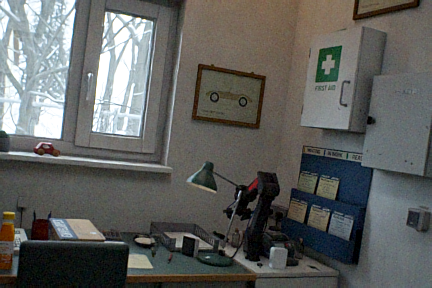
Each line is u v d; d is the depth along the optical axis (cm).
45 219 211.0
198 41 254.9
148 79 256.7
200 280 191.5
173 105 253.4
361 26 206.1
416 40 196.1
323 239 227.6
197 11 252.8
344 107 211.8
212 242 236.6
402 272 192.1
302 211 249.0
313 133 254.8
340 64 216.8
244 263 216.5
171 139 254.7
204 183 195.2
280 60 276.6
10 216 166.2
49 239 193.3
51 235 189.0
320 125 226.3
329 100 221.8
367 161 204.4
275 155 282.0
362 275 212.4
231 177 271.7
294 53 277.8
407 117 186.4
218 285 197.3
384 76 199.5
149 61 255.9
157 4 254.4
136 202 250.5
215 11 257.0
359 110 210.1
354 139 225.5
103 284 167.3
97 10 240.3
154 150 262.5
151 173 252.2
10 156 217.8
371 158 202.4
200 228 252.8
